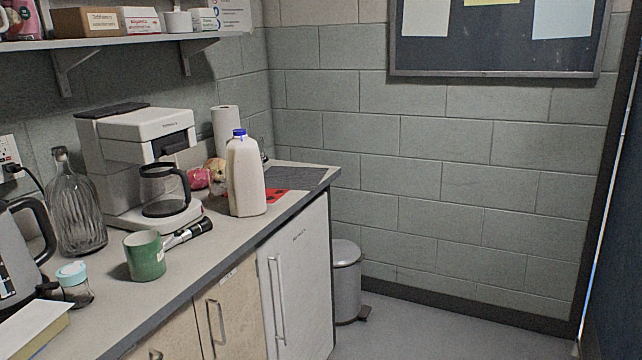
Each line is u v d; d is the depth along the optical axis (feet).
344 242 6.922
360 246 7.468
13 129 3.635
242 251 3.563
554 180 5.715
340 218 7.455
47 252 3.091
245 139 3.903
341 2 6.169
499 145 5.874
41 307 2.621
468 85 5.789
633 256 4.169
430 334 6.597
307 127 7.127
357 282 6.769
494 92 5.675
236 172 3.873
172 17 4.430
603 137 5.298
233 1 6.065
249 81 6.645
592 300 5.758
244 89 6.551
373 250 7.376
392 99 6.322
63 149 3.266
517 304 6.544
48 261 3.414
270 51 6.951
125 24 3.942
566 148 5.521
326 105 6.834
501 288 6.571
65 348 2.457
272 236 4.255
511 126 5.724
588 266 5.882
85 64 4.158
